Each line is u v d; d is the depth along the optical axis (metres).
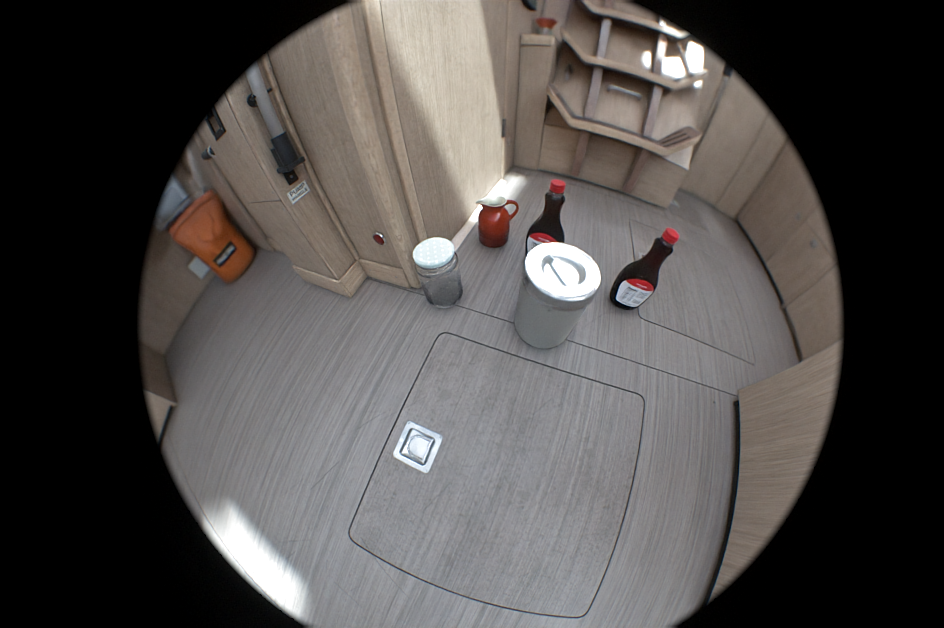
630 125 0.630
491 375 0.449
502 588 0.240
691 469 0.325
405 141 0.303
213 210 0.425
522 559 0.270
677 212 0.847
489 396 0.427
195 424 0.316
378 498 0.320
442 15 0.176
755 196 0.706
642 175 0.753
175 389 0.352
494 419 0.405
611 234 0.695
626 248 0.660
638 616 0.168
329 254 0.437
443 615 0.203
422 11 0.145
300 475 0.321
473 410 0.413
